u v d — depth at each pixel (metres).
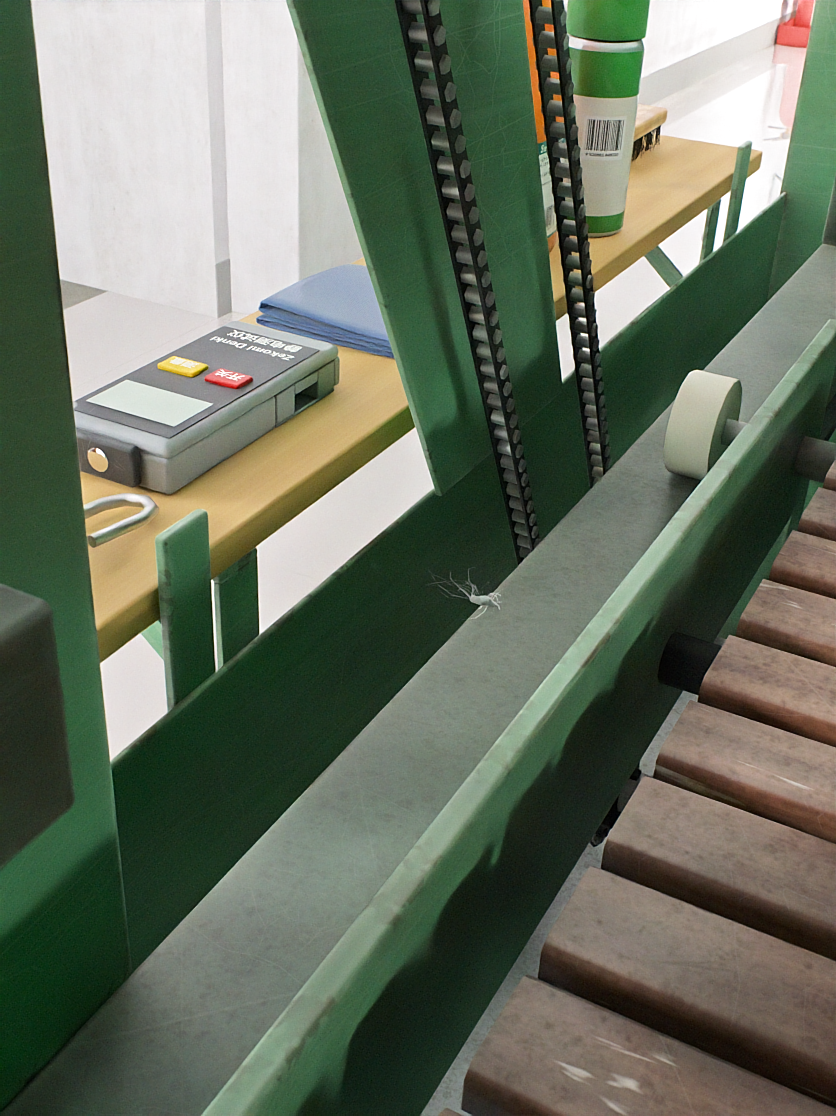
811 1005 0.355
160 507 0.584
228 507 0.587
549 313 0.769
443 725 0.546
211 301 2.816
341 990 0.332
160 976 0.426
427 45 0.550
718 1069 0.336
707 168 1.162
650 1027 0.364
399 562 0.709
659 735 1.415
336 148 0.510
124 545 0.554
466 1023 0.448
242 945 0.439
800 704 0.474
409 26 0.496
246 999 0.419
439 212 0.604
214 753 0.585
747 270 1.256
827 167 1.288
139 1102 0.385
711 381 0.722
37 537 0.326
